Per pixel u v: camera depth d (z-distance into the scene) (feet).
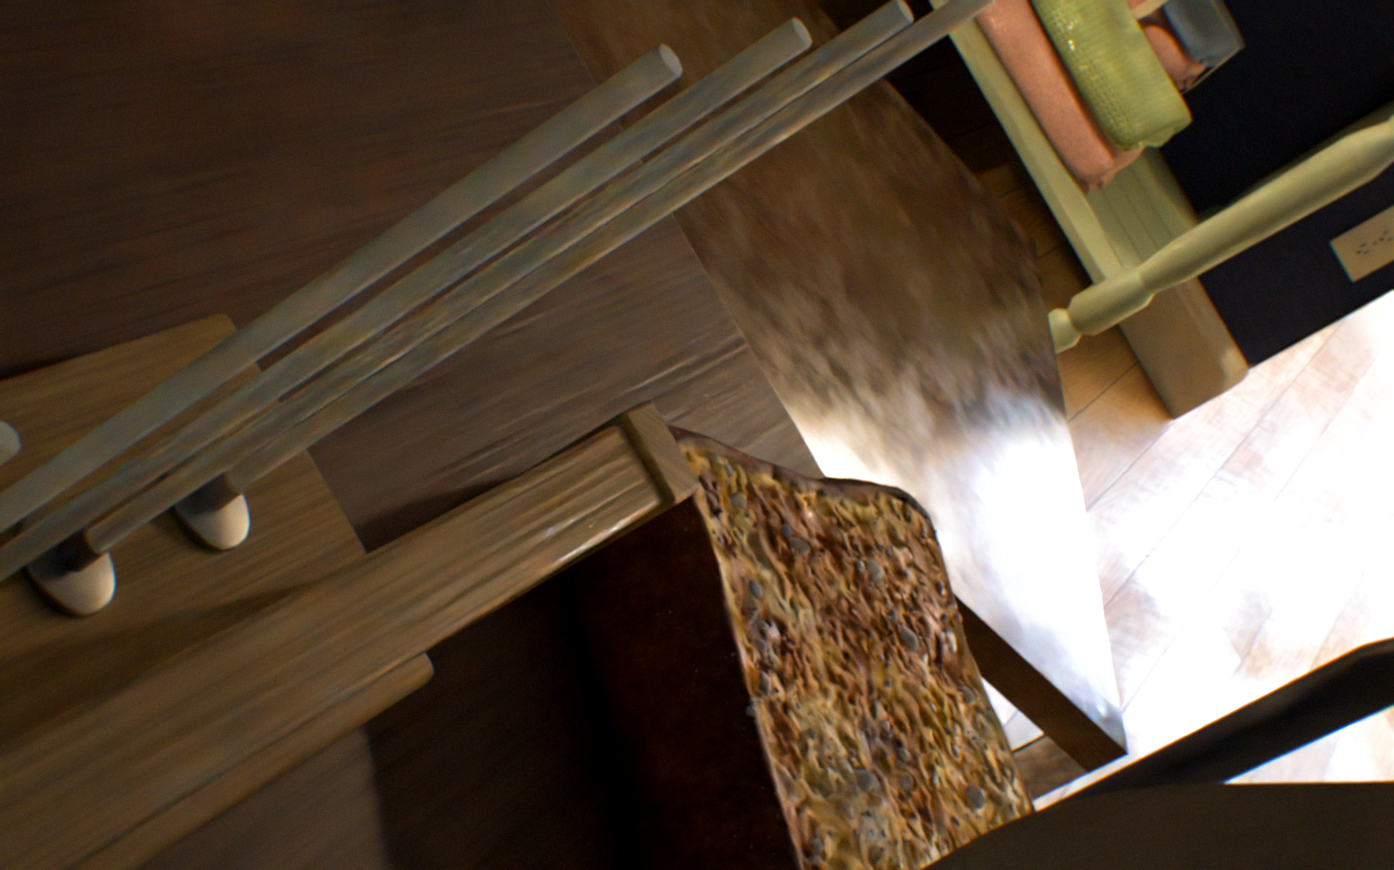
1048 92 11.556
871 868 1.402
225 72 1.417
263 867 1.130
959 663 1.632
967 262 7.383
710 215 6.049
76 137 1.275
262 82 1.444
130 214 1.281
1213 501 13.505
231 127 1.396
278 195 1.402
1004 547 6.567
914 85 12.739
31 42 1.282
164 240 1.294
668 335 1.714
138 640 1.070
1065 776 6.642
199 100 1.382
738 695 1.379
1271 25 13.074
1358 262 13.148
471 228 1.562
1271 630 13.259
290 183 1.418
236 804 1.080
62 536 0.921
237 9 1.460
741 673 1.387
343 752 1.215
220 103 1.398
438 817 1.251
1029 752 6.572
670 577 1.417
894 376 6.511
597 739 1.403
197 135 1.365
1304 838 0.261
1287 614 13.622
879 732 1.494
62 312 1.200
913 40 0.988
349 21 1.561
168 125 1.347
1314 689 7.950
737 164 1.025
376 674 0.904
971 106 13.342
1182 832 0.273
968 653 1.650
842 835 1.391
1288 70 13.090
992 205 7.821
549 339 1.576
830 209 6.701
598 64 5.938
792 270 6.297
